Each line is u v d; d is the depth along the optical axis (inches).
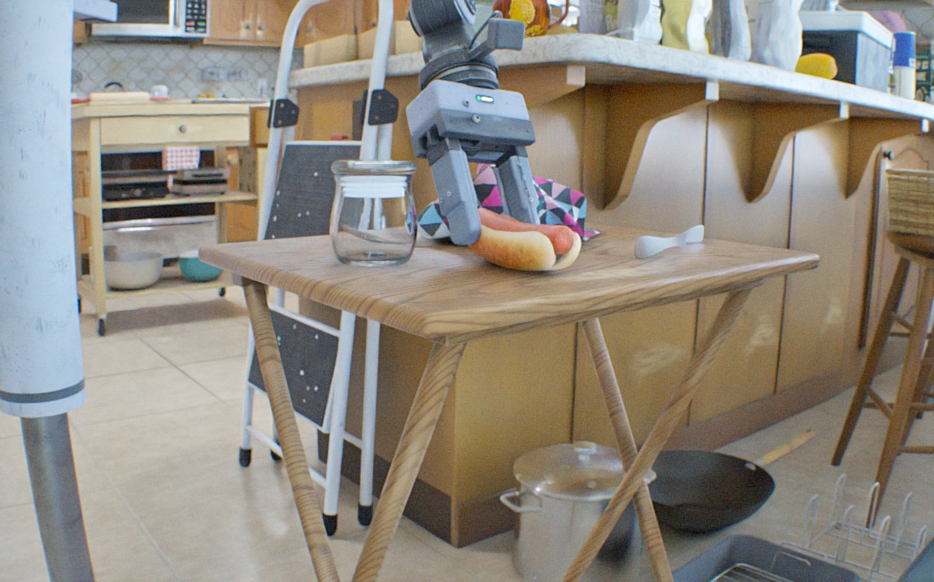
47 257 32.71
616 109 61.46
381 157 58.38
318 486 69.71
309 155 65.98
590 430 67.01
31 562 51.89
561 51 44.06
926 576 22.86
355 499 67.42
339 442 59.56
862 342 98.20
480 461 59.79
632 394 69.75
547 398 63.17
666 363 72.13
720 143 72.45
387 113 57.68
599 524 37.27
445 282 22.44
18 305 32.21
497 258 24.48
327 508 60.01
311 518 27.05
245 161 139.83
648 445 34.51
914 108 72.62
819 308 89.56
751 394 82.59
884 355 104.93
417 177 58.33
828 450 78.19
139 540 57.46
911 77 83.42
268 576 54.03
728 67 51.54
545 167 59.30
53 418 34.69
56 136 32.40
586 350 64.82
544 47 44.95
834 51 66.27
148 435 79.44
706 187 71.67
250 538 59.44
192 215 182.86
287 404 27.86
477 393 58.56
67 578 35.81
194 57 201.40
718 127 71.93
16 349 32.50
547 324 23.08
